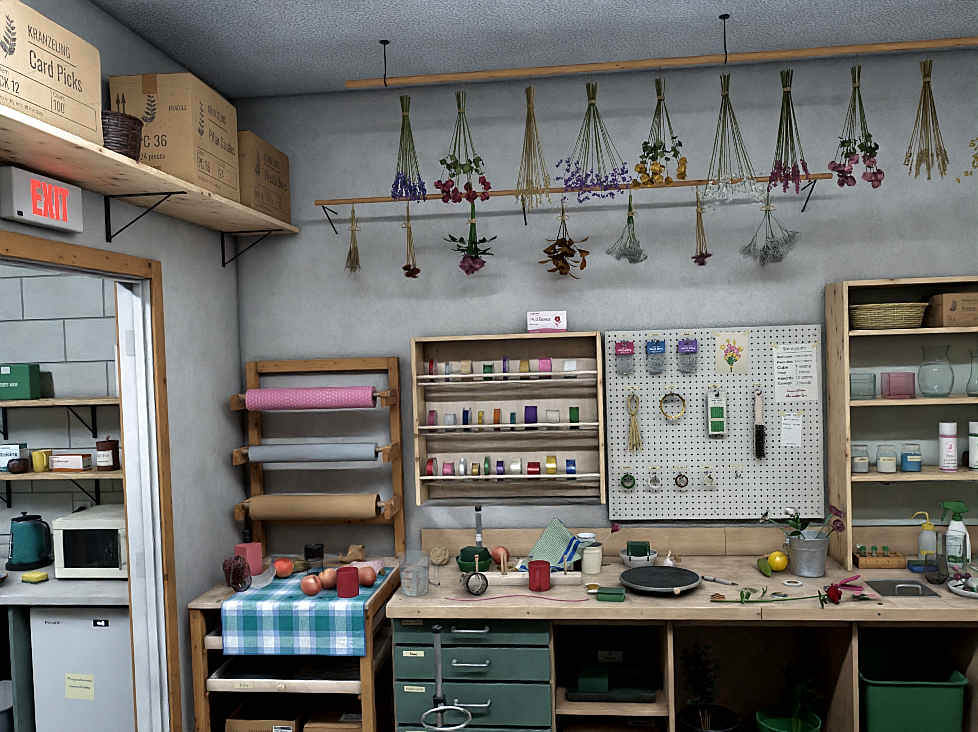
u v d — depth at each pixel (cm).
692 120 338.5
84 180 238.8
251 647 296.5
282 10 268.3
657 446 341.6
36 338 374.6
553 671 290.5
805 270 335.8
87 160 215.0
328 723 309.6
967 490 330.5
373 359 352.8
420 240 353.1
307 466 362.6
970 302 307.4
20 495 378.5
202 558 322.3
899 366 331.6
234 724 310.6
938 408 330.5
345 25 282.3
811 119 333.3
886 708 279.6
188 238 318.0
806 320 336.5
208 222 320.8
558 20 283.7
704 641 344.1
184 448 310.1
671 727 284.7
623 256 321.5
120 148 231.6
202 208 290.0
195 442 319.1
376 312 356.5
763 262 318.0
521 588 304.5
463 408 341.1
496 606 284.4
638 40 304.9
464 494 353.4
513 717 290.5
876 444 333.8
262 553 359.8
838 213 333.5
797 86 333.4
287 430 363.0
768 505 337.5
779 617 273.6
